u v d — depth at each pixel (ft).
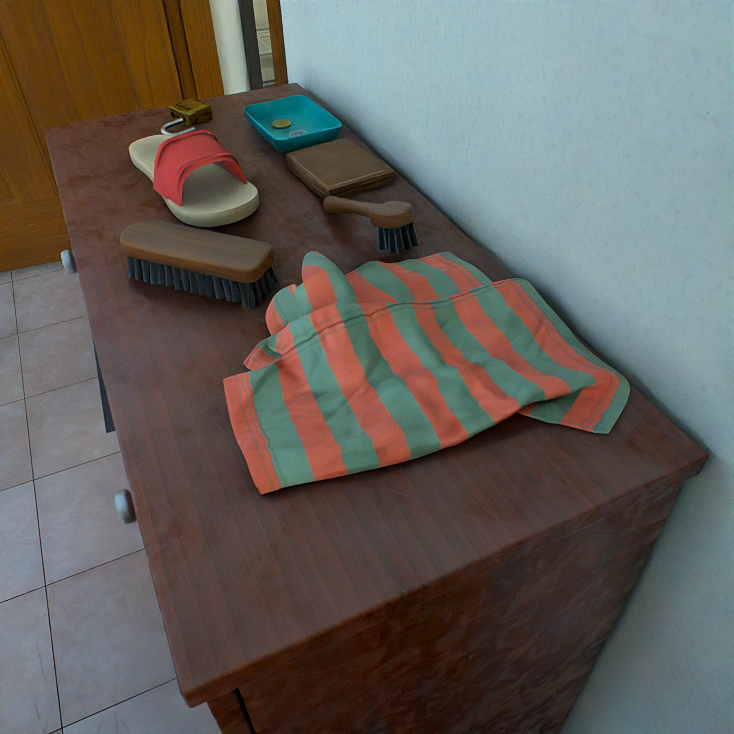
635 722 2.263
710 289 1.417
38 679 3.988
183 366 1.762
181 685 1.148
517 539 1.354
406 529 1.376
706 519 1.642
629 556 1.775
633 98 1.450
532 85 1.748
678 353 1.560
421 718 1.863
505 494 1.437
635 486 1.447
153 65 6.384
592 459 1.505
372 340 1.694
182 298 1.989
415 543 1.351
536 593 1.642
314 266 1.810
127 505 1.744
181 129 2.925
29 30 5.871
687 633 1.850
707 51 1.250
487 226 2.172
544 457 1.512
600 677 2.397
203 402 1.661
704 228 1.383
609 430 1.558
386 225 2.046
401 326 1.717
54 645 4.144
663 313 1.566
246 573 1.306
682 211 1.422
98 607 4.331
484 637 1.676
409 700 1.726
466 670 1.774
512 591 1.565
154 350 1.813
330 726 1.598
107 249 2.200
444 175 2.331
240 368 1.753
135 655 4.091
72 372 6.035
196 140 2.338
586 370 1.651
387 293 1.920
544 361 1.739
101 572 4.521
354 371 1.642
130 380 1.725
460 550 1.337
